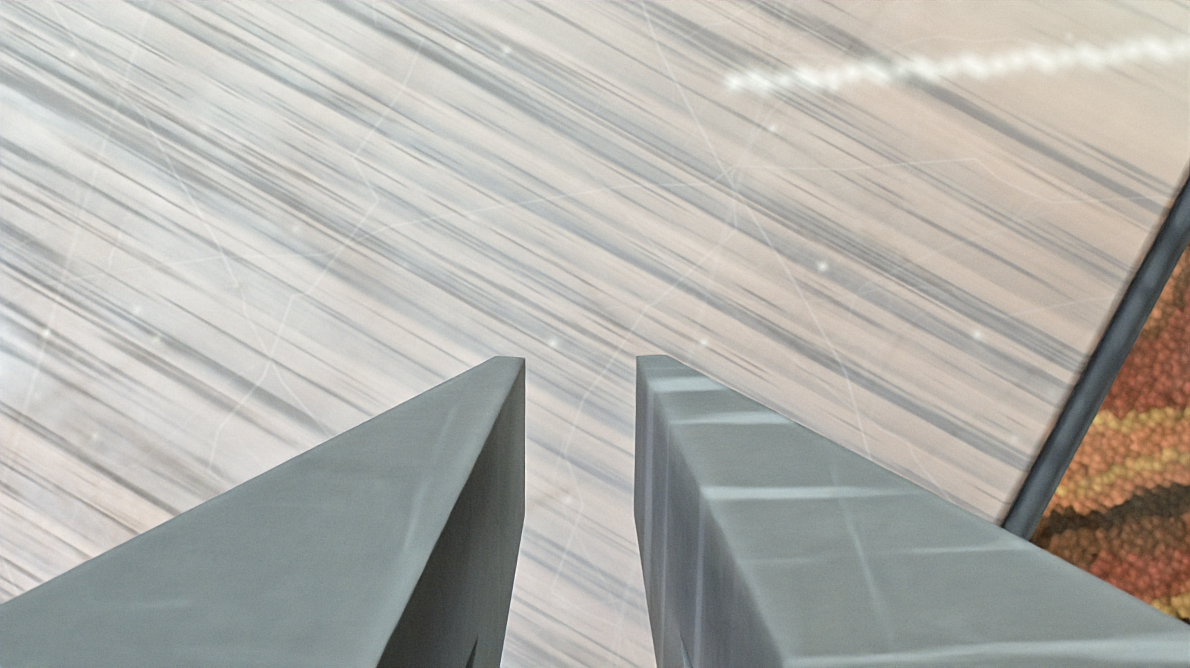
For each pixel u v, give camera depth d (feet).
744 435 0.420
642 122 0.848
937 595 0.347
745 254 0.838
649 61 0.854
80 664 0.322
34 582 0.806
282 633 0.335
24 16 0.851
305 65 0.850
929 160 0.848
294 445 0.819
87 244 0.833
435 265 0.835
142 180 0.839
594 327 0.831
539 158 0.844
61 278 0.830
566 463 0.820
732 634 0.369
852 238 0.841
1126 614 0.339
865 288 0.837
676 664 0.435
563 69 0.852
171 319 0.828
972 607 0.343
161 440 0.818
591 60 0.853
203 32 0.852
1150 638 0.330
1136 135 0.852
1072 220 0.844
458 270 0.834
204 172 0.840
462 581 0.404
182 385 0.823
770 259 0.838
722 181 0.844
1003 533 0.371
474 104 0.848
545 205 0.841
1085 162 0.849
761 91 0.852
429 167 0.843
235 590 0.349
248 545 0.367
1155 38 0.860
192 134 0.843
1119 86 0.856
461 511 0.397
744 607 0.357
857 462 0.405
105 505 0.813
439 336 0.829
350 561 0.362
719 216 0.841
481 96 0.849
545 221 0.839
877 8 0.860
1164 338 3.370
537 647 0.806
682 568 0.421
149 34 0.851
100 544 0.810
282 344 0.827
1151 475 3.326
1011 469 0.823
